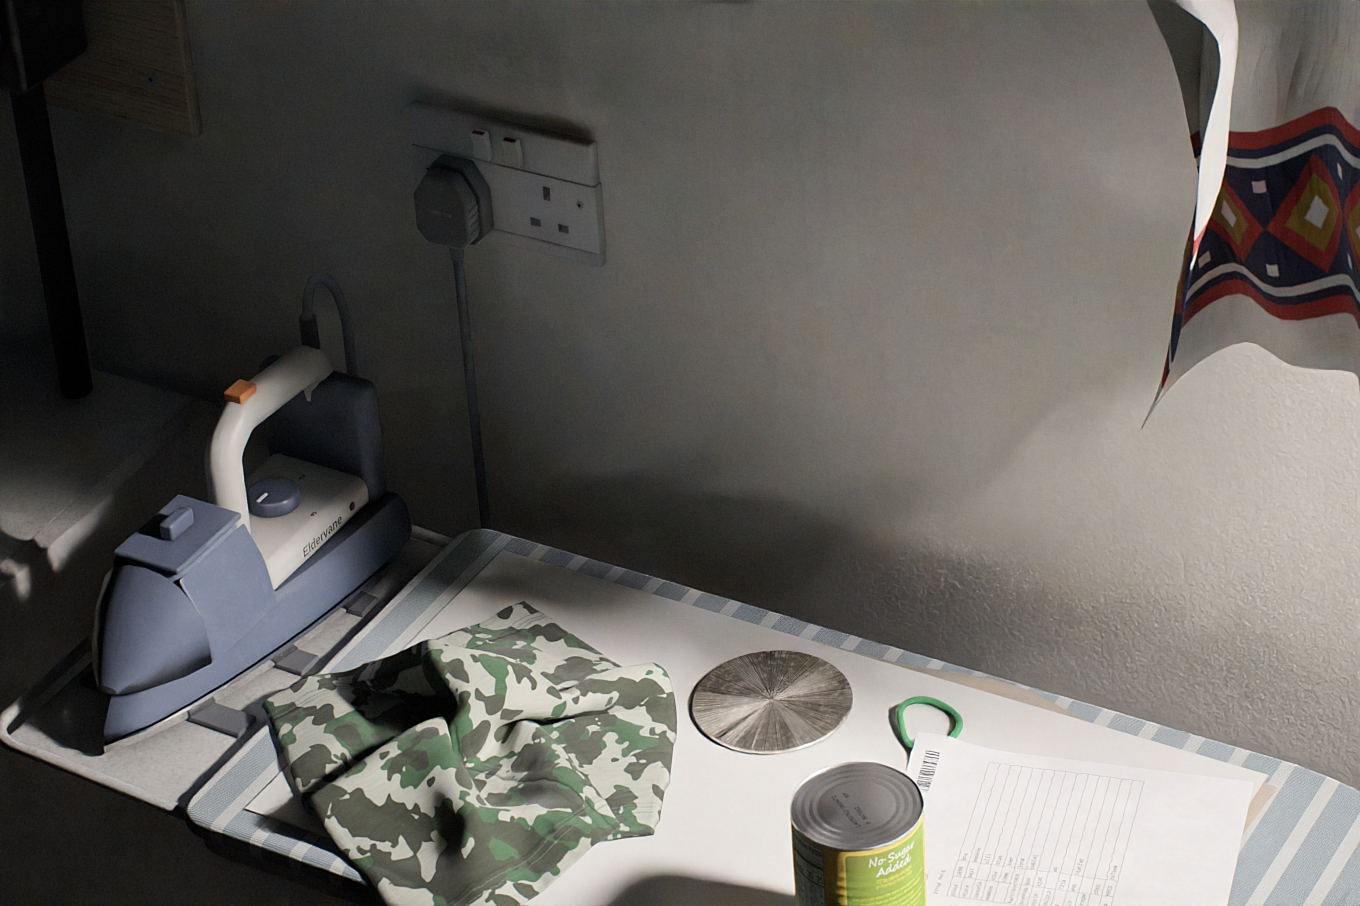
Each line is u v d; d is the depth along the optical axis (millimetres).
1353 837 2127
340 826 2173
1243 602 2251
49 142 2548
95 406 2633
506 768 2217
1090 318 2209
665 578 2500
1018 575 2335
